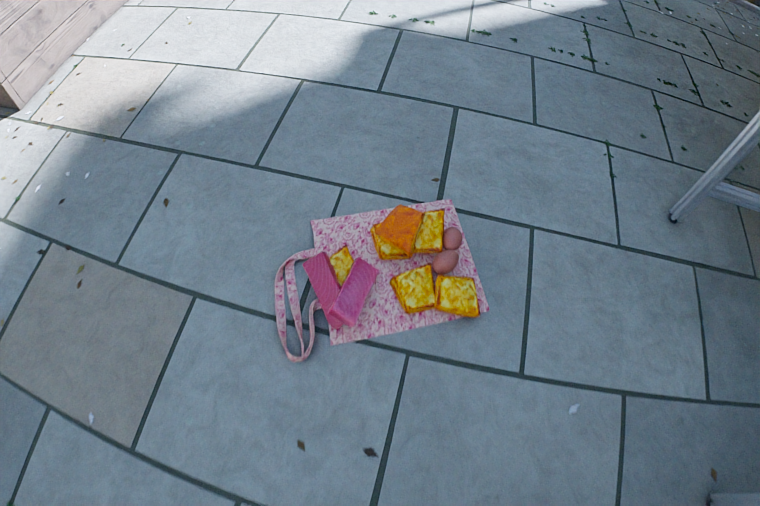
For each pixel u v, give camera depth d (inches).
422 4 74.44
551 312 41.87
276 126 55.41
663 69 68.36
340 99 58.49
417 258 44.69
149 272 42.80
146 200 48.08
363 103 58.14
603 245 46.54
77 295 40.58
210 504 30.50
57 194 48.14
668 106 62.10
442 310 40.52
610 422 35.27
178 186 49.40
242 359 38.28
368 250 45.06
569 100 60.76
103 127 55.09
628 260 45.46
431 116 57.13
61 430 32.35
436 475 33.00
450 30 69.64
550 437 34.74
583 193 50.74
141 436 33.21
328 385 37.36
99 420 33.50
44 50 59.31
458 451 34.21
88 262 42.95
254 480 32.09
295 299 41.84
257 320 40.58
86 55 65.88
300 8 72.62
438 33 68.90
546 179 51.75
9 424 31.71
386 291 42.51
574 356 39.18
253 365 38.02
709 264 45.24
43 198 47.70
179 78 61.08
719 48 76.36
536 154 54.05
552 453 33.89
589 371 38.26
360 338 40.01
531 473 32.93
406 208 43.51
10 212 46.29
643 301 42.52
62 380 35.17
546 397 36.91
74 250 43.78
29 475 29.30
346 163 52.01
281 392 36.75
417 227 42.02
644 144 56.45
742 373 37.18
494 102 59.40
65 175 49.96
